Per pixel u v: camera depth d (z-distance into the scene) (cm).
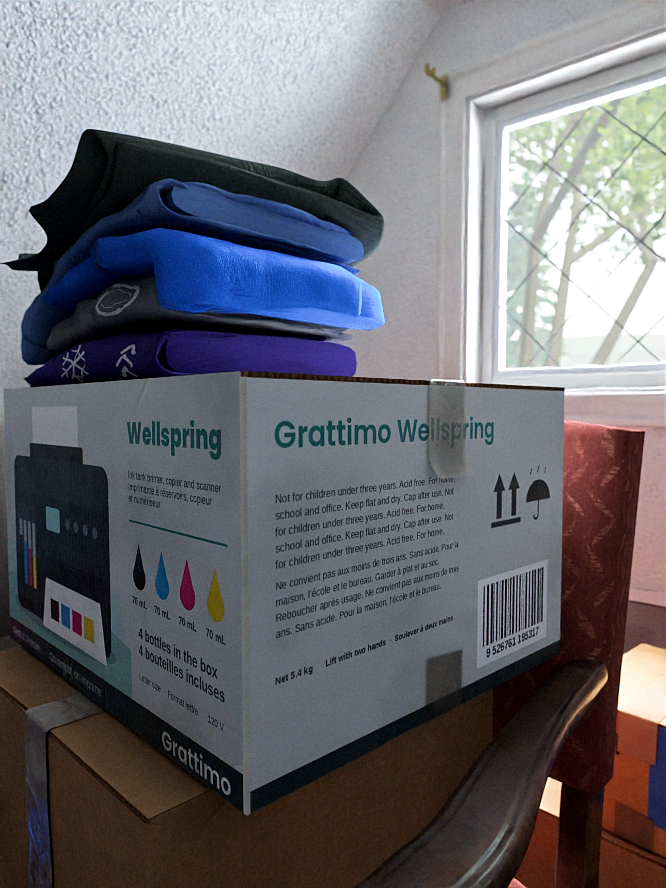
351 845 54.2
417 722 52.0
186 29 119.7
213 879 44.6
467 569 55.9
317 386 43.3
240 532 39.9
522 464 61.4
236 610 40.5
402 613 50.2
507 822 46.2
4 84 110.1
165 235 52.0
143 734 50.2
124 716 52.5
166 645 47.1
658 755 81.6
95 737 51.2
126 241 53.6
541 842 92.1
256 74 133.6
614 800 85.9
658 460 120.6
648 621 122.9
